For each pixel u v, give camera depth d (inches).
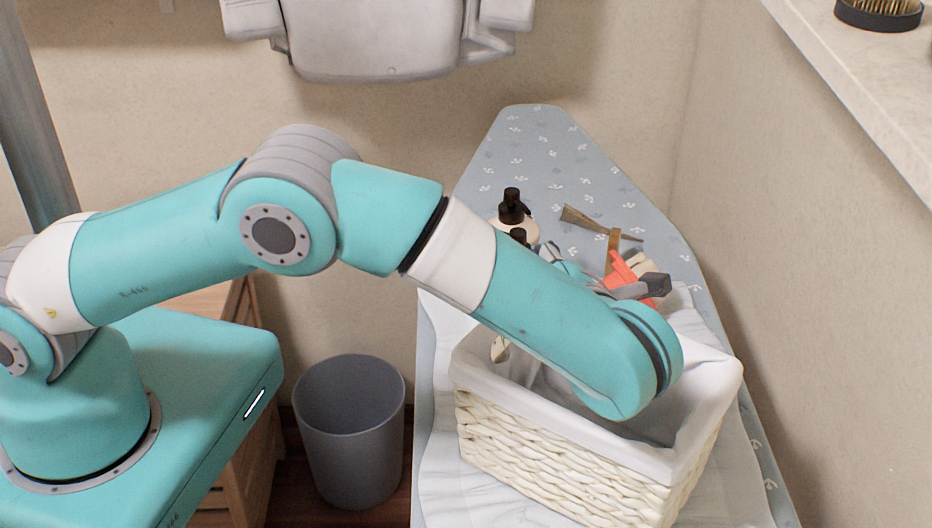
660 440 33.74
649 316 24.28
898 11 24.20
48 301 25.72
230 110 61.54
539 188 50.95
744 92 49.58
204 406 33.77
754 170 48.14
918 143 19.38
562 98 61.66
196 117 61.81
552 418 29.15
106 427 30.22
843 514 37.74
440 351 39.52
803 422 41.91
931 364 30.63
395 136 63.18
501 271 22.91
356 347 75.91
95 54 58.71
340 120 62.26
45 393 28.55
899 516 32.99
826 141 38.89
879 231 34.21
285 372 77.54
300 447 79.34
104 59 58.94
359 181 22.59
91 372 29.93
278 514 73.47
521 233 35.24
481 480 33.77
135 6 56.75
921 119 20.29
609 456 28.50
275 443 75.31
